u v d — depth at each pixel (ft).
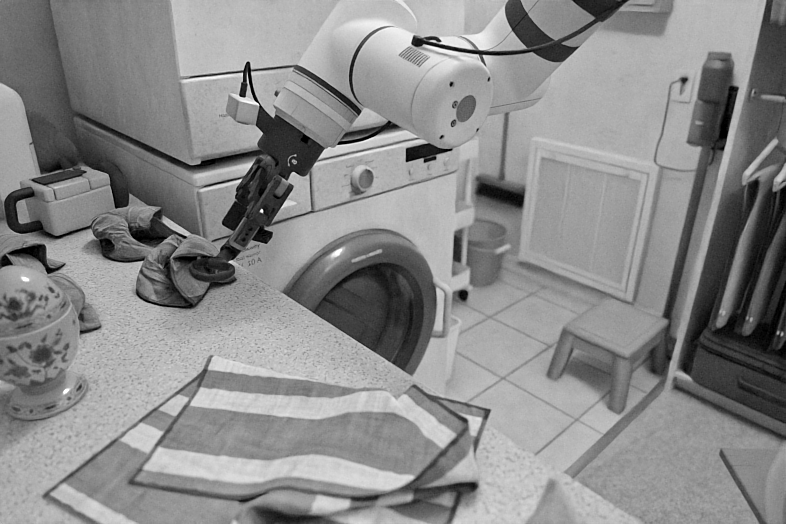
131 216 2.844
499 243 8.611
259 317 2.288
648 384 6.704
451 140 2.026
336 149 3.812
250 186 2.511
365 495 1.396
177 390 1.860
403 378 1.936
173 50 2.920
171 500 1.454
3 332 1.572
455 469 1.447
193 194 3.258
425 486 1.432
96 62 3.880
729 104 6.106
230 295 2.450
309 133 2.290
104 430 1.690
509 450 1.632
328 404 1.779
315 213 3.876
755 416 6.068
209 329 2.205
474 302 8.468
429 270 4.684
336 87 2.233
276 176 2.223
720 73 5.706
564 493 1.175
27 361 1.619
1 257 2.434
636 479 5.384
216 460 1.579
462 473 1.452
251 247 3.611
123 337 2.148
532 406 6.356
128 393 1.849
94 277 2.594
